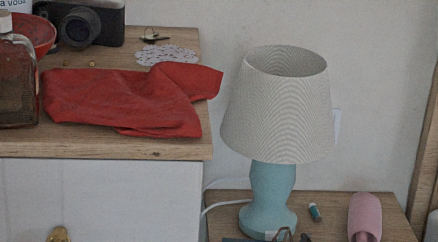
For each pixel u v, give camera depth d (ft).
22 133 3.413
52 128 3.470
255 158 4.320
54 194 3.495
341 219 5.026
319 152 4.367
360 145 5.198
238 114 4.359
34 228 3.570
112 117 3.495
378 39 4.853
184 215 3.598
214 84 3.940
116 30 4.300
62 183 3.471
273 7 4.705
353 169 5.281
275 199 4.672
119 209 3.557
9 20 3.264
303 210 5.089
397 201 5.264
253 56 4.566
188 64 3.965
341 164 5.256
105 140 3.405
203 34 4.753
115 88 3.705
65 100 3.612
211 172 5.212
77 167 3.439
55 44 4.205
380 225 4.730
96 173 3.460
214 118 5.025
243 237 4.780
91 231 3.601
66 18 4.156
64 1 4.263
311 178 5.291
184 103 3.623
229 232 4.817
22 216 3.536
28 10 4.269
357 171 5.291
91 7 4.257
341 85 4.981
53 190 3.485
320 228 4.920
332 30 4.802
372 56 4.903
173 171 3.485
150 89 3.770
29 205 3.512
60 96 3.634
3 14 3.263
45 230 3.580
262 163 4.588
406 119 5.131
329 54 4.875
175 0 4.641
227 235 4.788
